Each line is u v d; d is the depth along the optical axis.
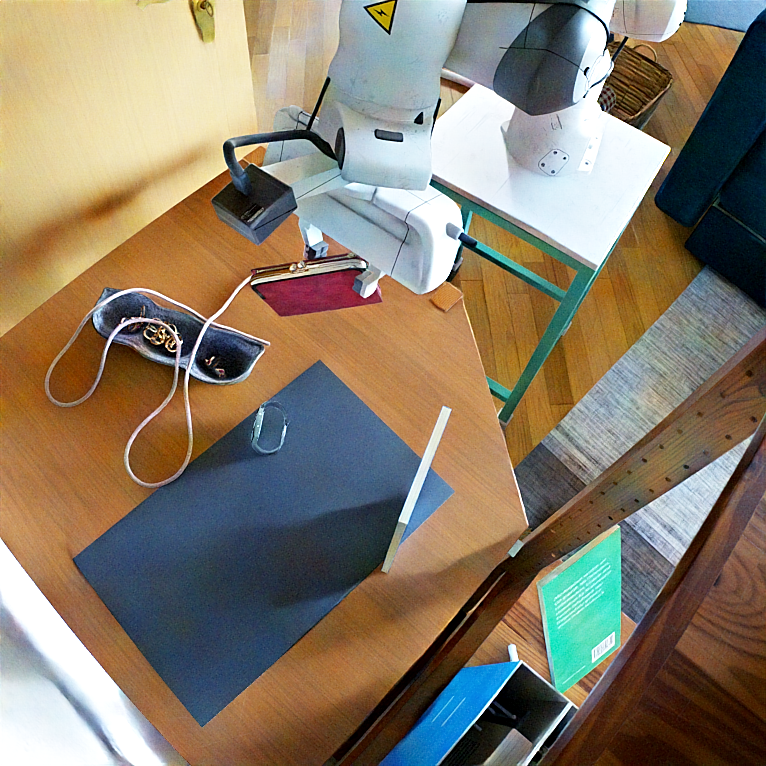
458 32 0.452
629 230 2.048
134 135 1.029
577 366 1.788
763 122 1.492
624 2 0.778
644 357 1.813
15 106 0.827
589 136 1.025
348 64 0.430
